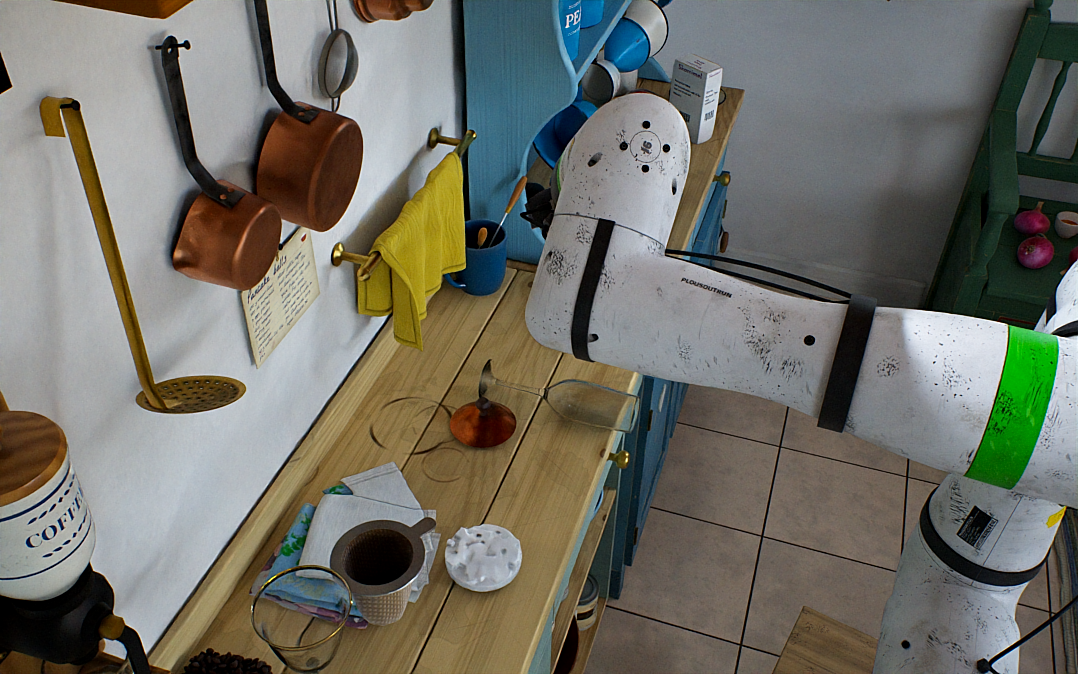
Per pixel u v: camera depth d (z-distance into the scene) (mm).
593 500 1493
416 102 1447
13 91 745
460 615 1181
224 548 1192
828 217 2928
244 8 995
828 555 2346
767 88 2750
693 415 2679
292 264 1179
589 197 872
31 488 693
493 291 1633
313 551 1209
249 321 1114
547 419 1425
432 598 1198
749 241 3055
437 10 1449
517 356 1525
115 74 841
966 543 1090
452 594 1202
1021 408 759
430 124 1515
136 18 852
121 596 1016
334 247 1287
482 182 1660
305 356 1281
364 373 1427
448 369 1500
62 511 727
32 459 705
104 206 816
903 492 2495
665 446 2326
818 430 2648
